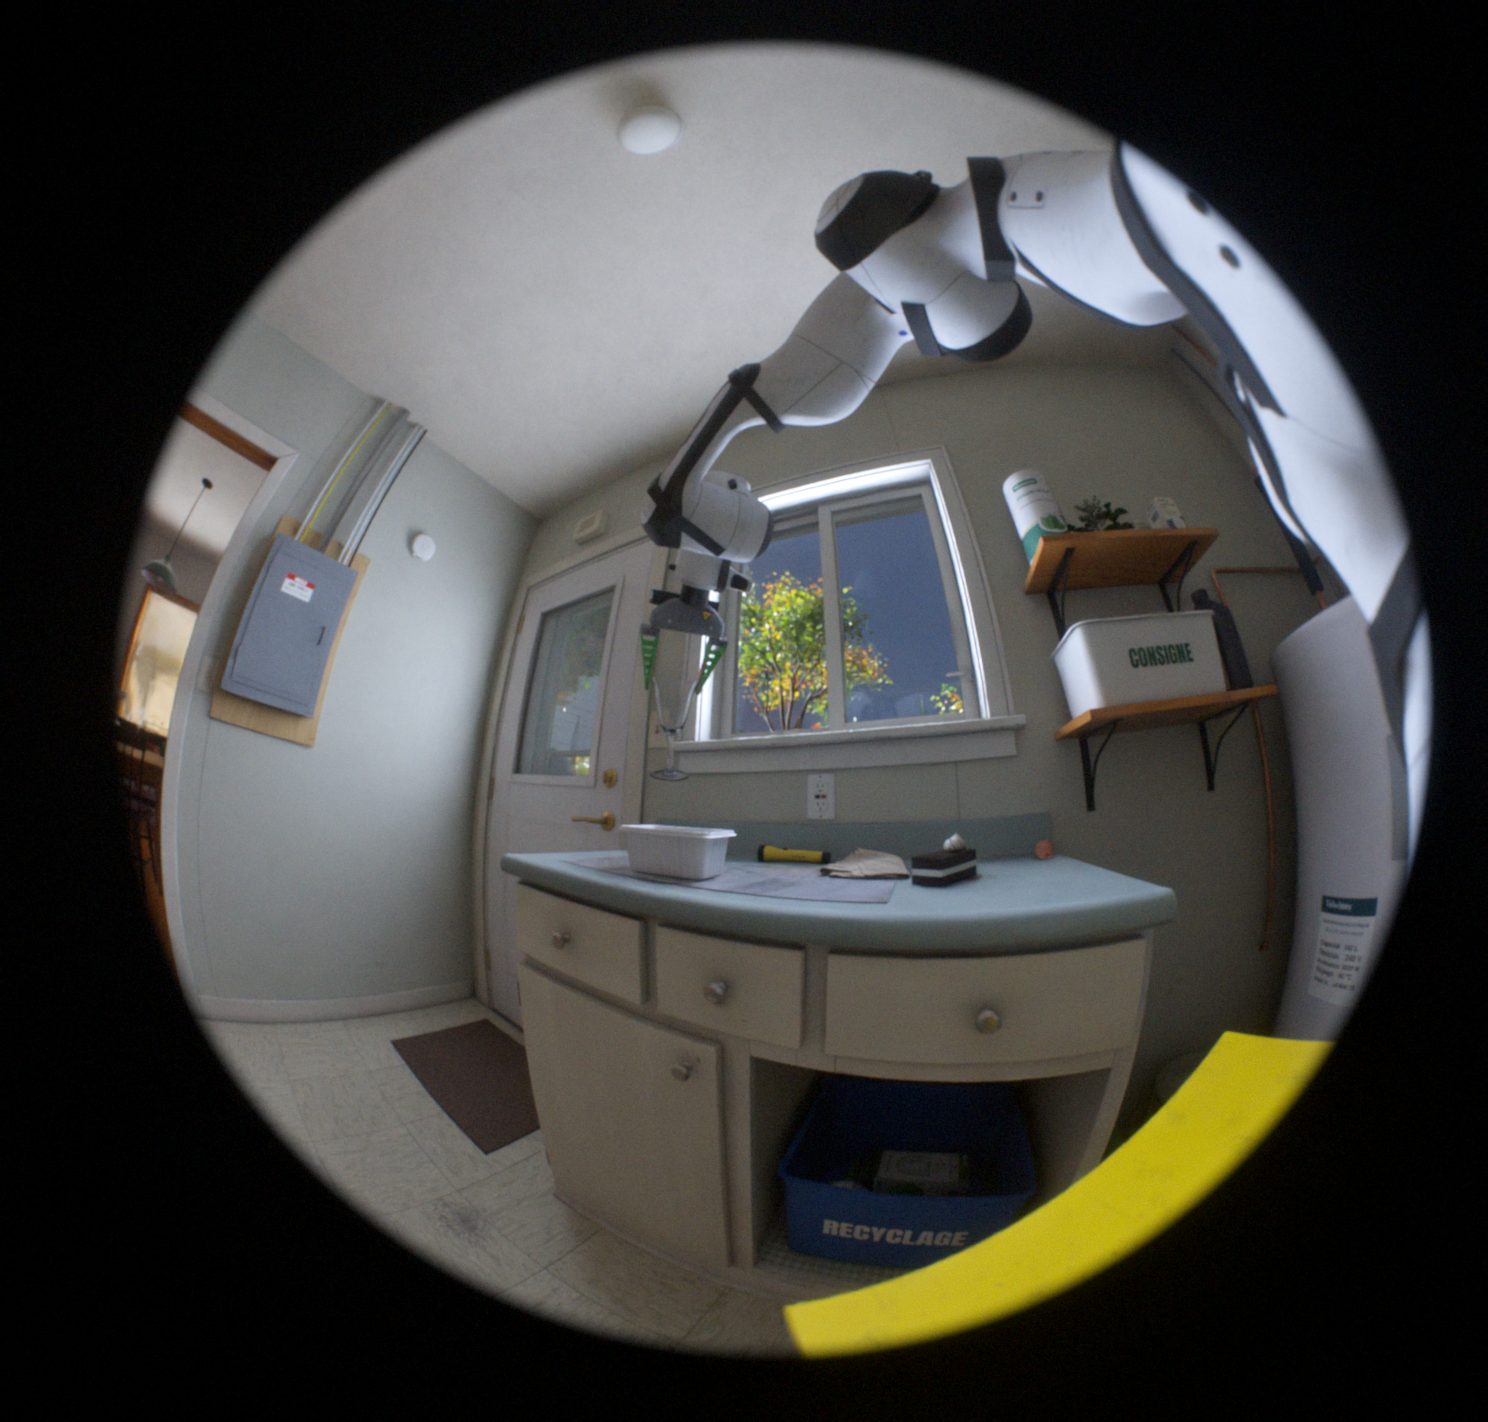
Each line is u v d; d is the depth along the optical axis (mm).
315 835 775
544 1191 361
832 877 609
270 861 580
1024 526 777
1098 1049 229
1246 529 575
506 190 354
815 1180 444
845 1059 347
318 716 845
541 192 407
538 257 628
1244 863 450
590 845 1144
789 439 1301
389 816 1083
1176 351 647
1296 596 471
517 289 716
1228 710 479
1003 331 214
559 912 537
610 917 498
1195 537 508
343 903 810
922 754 835
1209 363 521
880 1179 409
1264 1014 269
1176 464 706
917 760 836
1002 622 848
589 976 484
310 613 767
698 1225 279
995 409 1003
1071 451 865
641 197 514
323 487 767
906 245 160
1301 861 286
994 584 878
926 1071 309
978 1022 280
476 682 1555
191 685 357
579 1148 392
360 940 824
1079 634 602
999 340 223
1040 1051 257
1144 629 539
